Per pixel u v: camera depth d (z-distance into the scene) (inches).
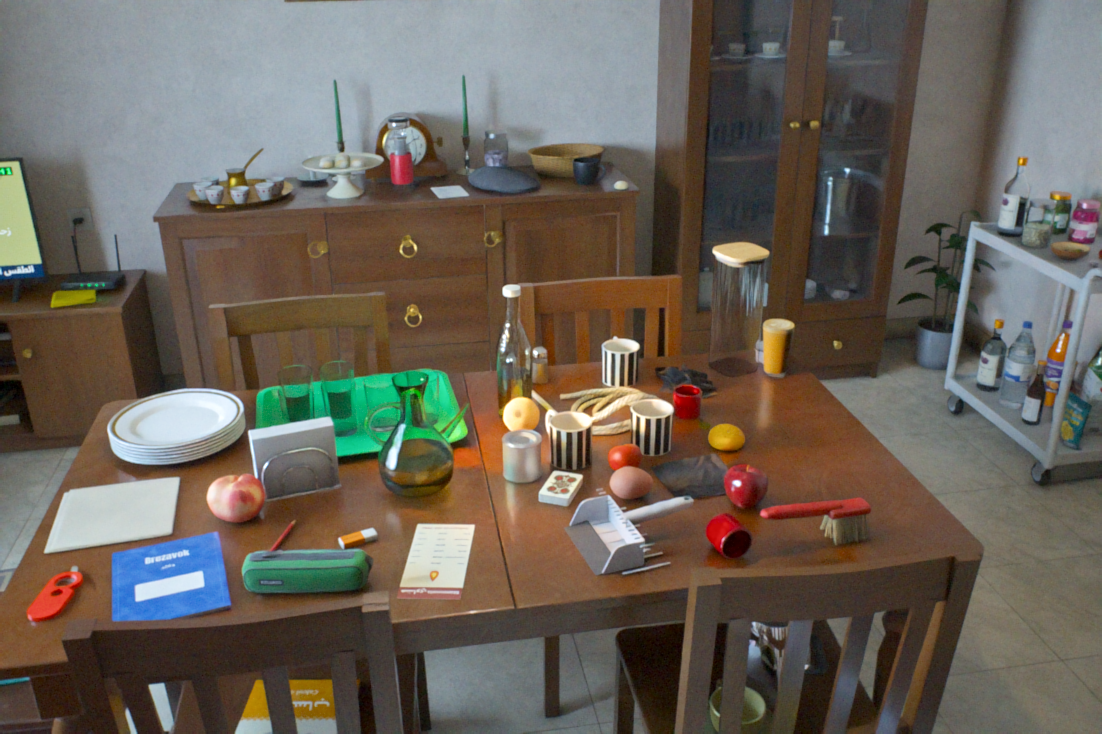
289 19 140.28
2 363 140.24
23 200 134.50
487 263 139.88
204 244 132.33
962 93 161.79
